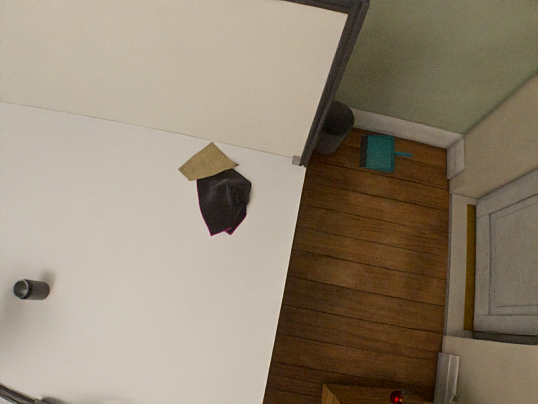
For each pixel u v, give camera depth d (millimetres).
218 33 695
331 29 625
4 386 902
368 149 2042
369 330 1719
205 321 1016
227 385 964
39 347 952
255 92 876
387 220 1913
